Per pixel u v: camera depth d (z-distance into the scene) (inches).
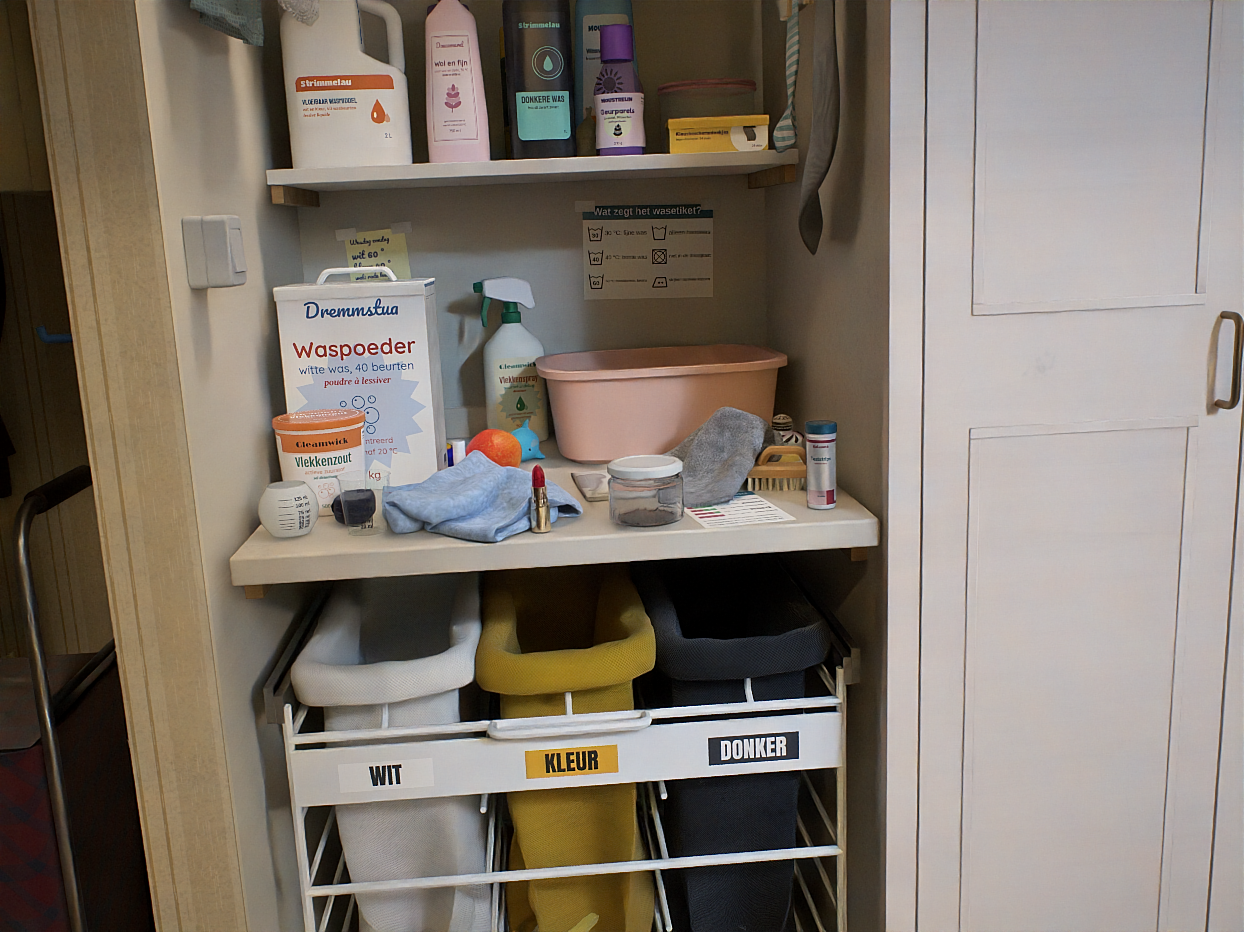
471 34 61.82
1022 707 52.03
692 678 54.45
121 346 45.83
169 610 48.13
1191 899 54.73
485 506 52.67
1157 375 49.36
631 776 54.77
